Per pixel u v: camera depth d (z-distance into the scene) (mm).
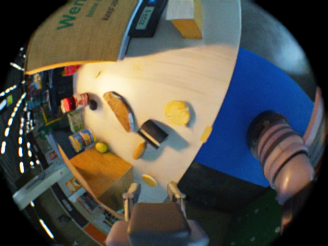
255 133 263
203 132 250
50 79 491
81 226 2518
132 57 245
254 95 254
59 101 1505
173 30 167
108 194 343
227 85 181
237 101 295
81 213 3268
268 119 223
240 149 351
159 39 193
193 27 112
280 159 118
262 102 246
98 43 148
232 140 356
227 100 311
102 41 152
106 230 2979
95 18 87
